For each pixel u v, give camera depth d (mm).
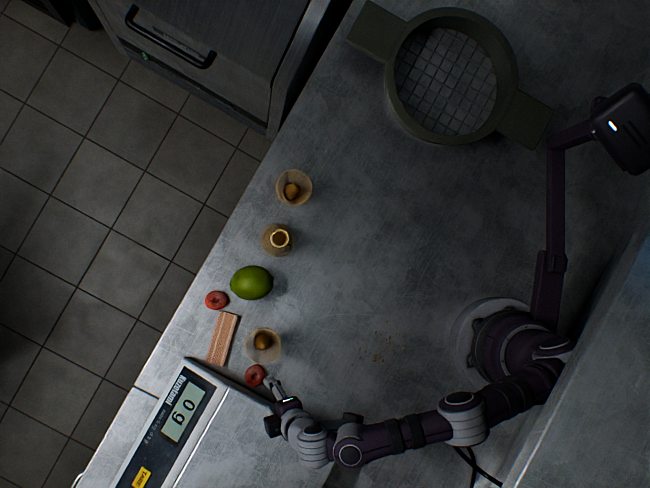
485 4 1170
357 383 1139
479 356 1056
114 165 1956
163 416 1058
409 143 1152
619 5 1202
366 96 1143
